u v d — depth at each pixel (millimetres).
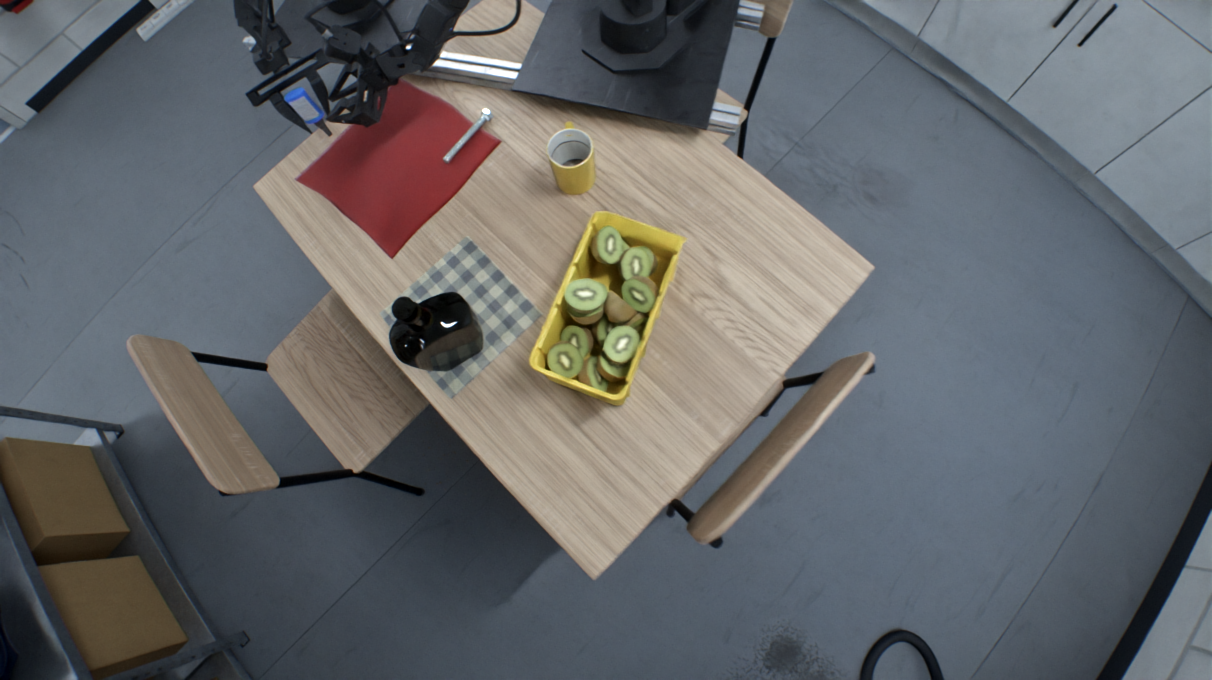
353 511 1506
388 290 910
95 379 1650
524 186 960
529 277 908
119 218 1846
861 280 888
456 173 970
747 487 741
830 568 1421
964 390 1550
